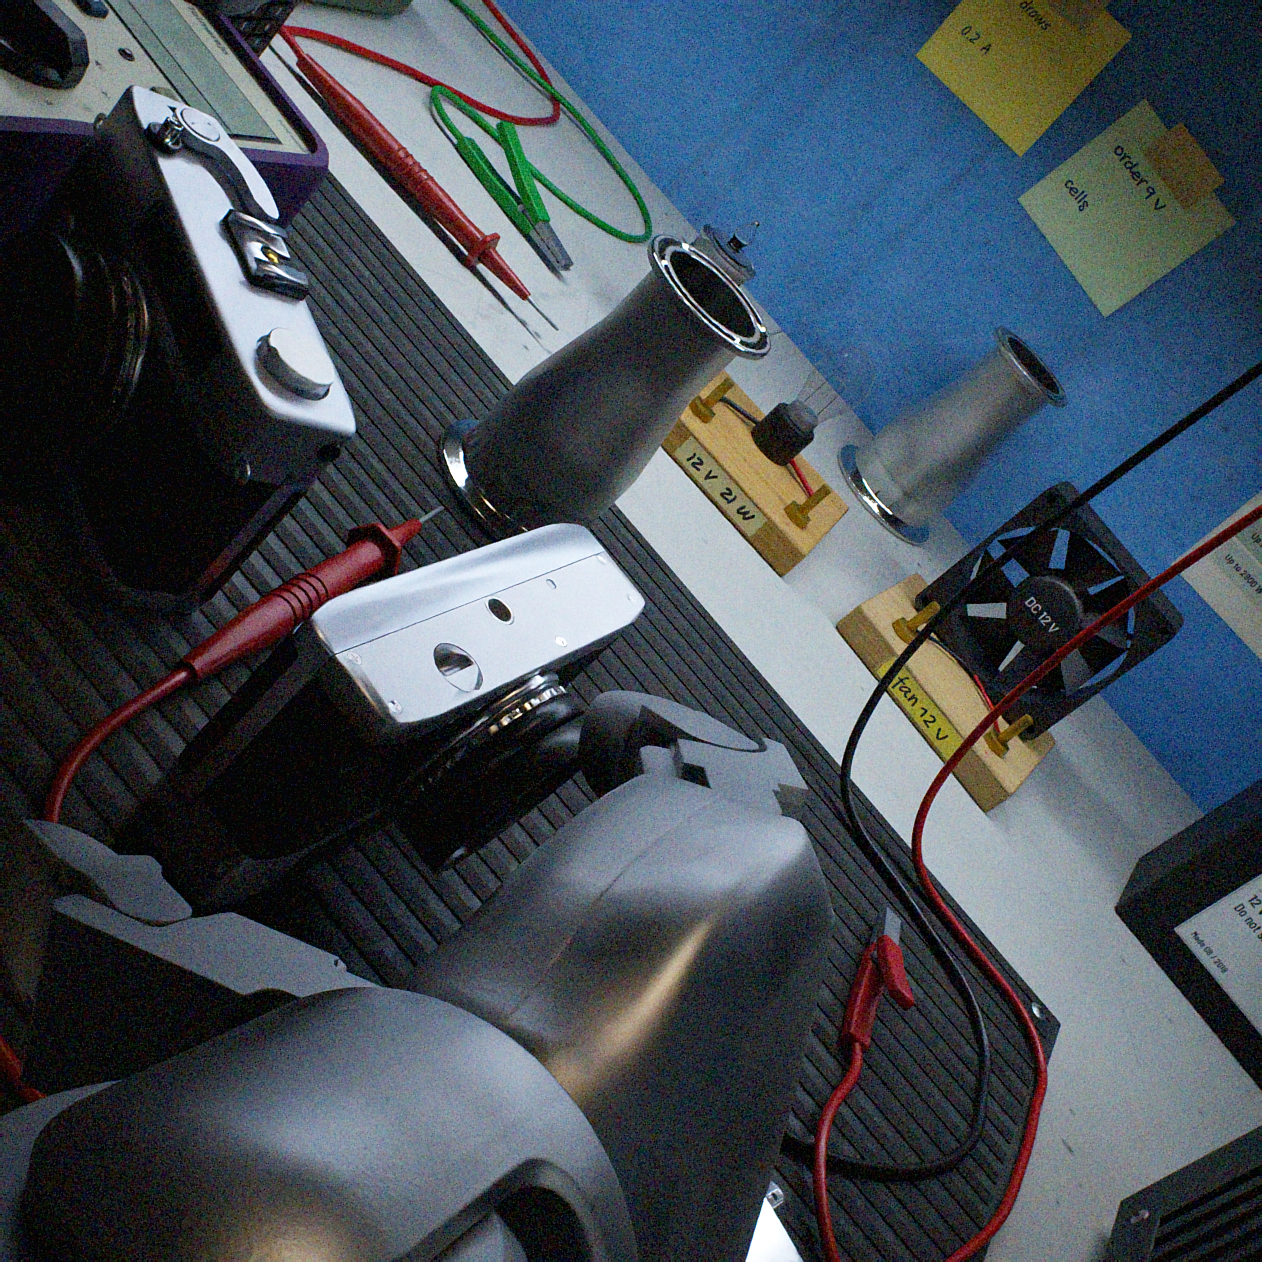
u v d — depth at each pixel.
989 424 0.775
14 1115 0.152
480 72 0.805
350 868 0.384
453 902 0.402
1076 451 0.843
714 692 0.564
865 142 0.843
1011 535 0.868
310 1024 0.167
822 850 0.548
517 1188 0.159
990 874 0.633
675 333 0.494
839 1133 0.454
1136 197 0.798
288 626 0.410
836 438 0.832
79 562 0.386
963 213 0.834
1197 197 0.787
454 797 0.342
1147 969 0.681
